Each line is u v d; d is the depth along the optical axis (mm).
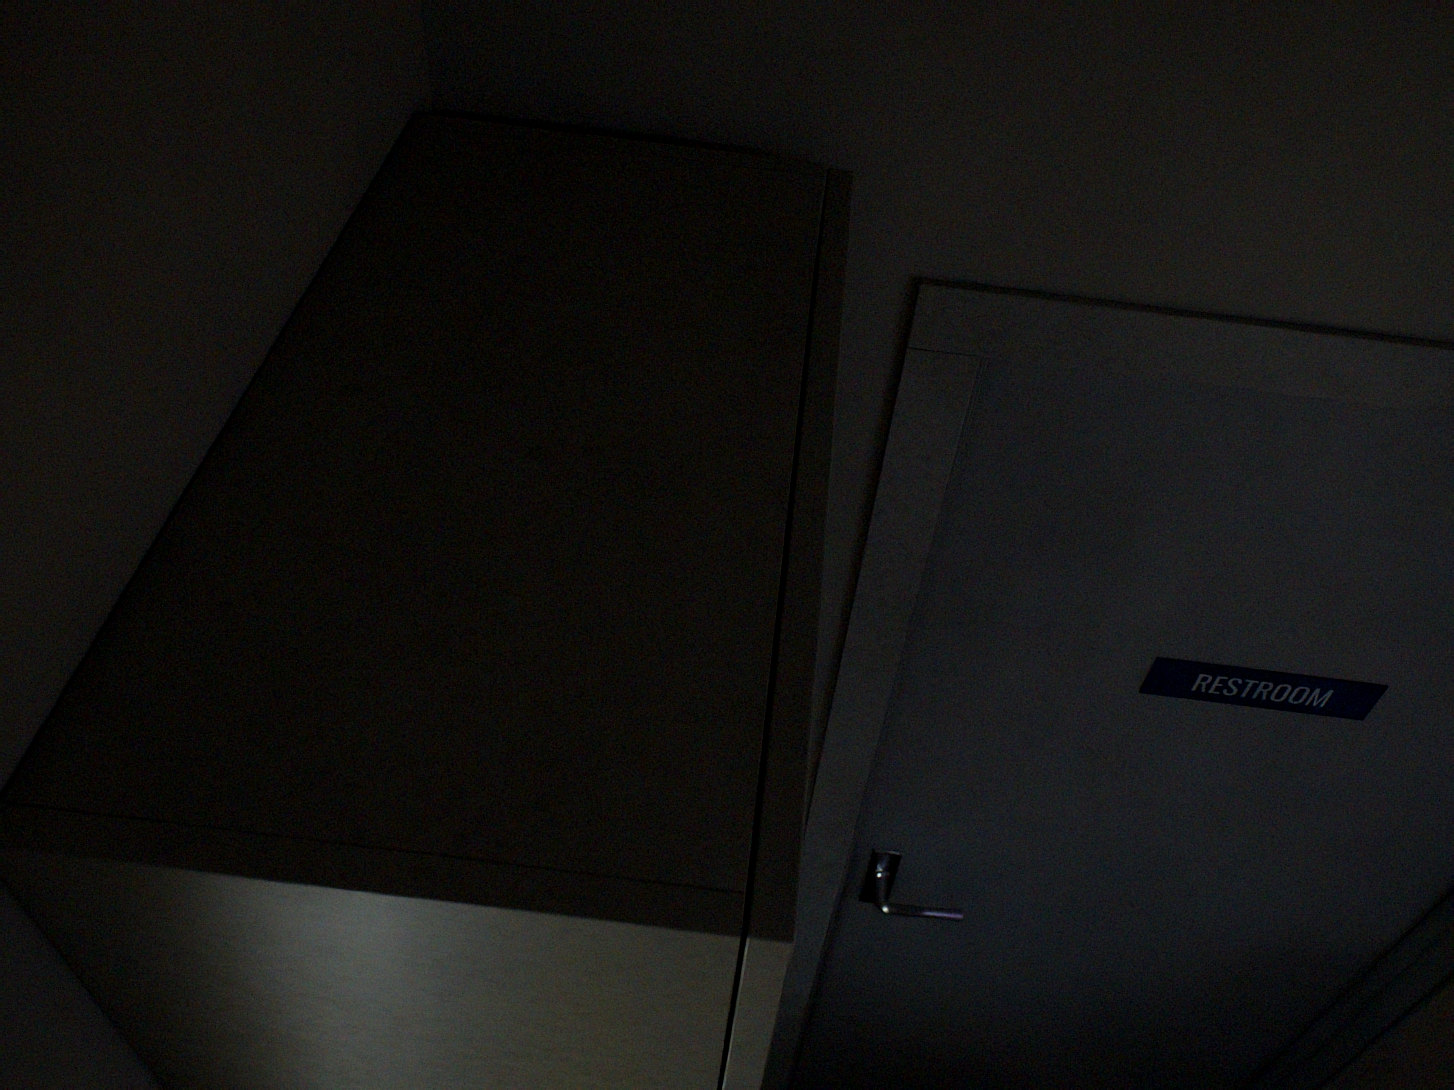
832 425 639
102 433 493
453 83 845
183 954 494
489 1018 514
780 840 469
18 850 439
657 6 793
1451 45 765
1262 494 1155
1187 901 1726
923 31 789
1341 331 920
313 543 550
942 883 1752
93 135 461
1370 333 921
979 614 1318
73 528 481
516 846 455
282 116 622
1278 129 815
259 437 594
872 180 869
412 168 772
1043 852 1665
